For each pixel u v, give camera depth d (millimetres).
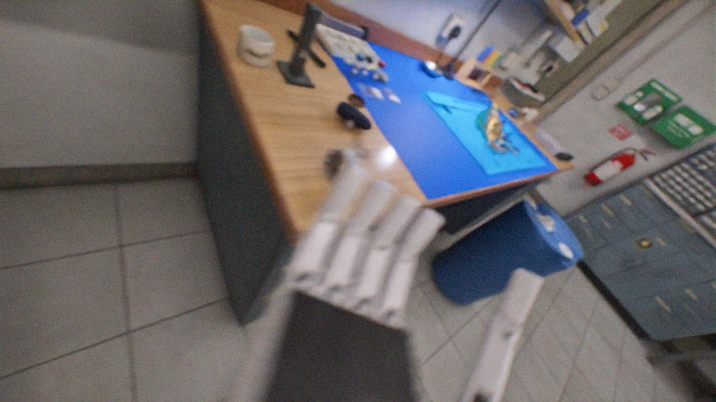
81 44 625
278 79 519
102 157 883
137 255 878
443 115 865
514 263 1123
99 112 765
